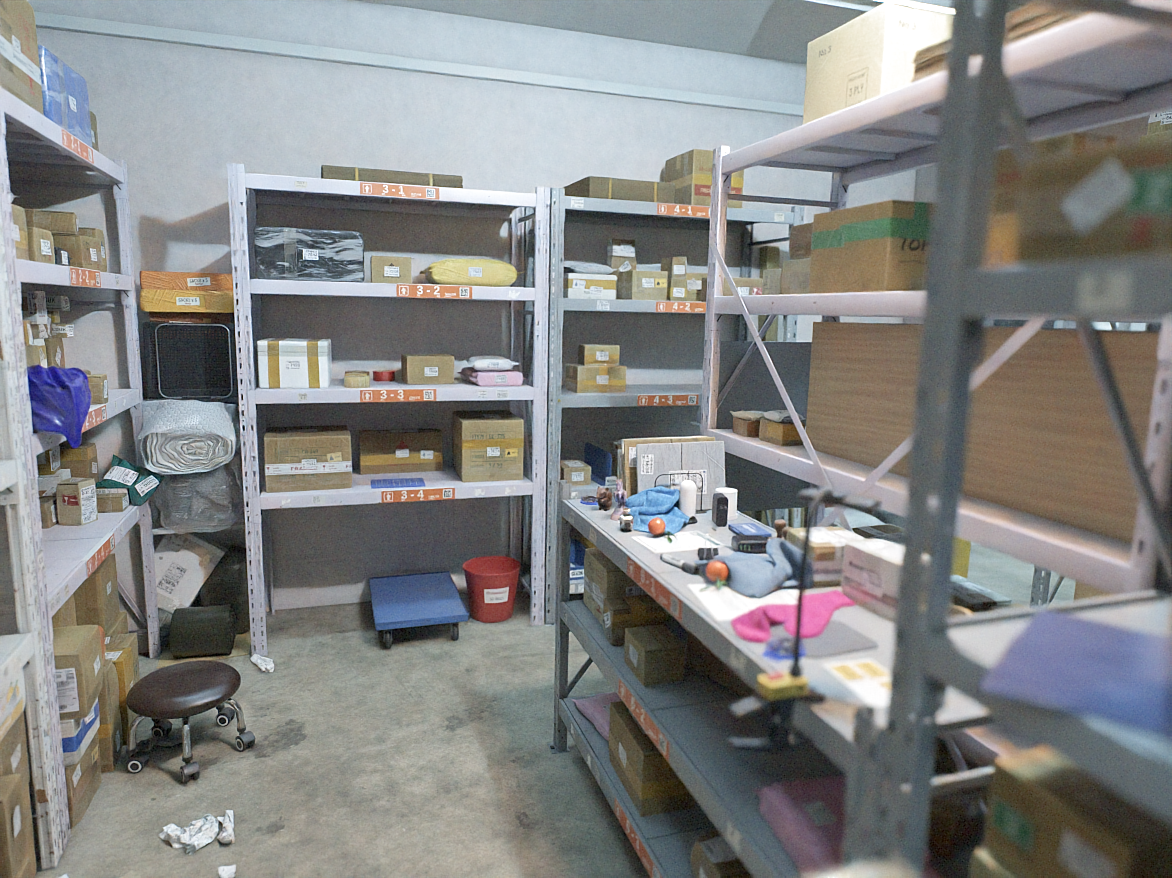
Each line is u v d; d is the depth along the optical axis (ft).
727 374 8.851
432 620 11.296
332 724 9.195
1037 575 10.809
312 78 11.544
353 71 11.705
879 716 3.903
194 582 11.343
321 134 11.704
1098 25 4.175
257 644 10.901
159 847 7.056
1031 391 5.116
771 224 14.330
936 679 3.141
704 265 14.036
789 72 13.959
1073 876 2.937
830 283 6.717
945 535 3.134
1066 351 4.864
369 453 12.100
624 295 12.275
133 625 10.847
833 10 11.543
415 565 13.227
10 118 6.409
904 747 3.331
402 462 12.291
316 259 10.523
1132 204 2.432
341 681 10.254
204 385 10.710
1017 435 5.231
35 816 6.746
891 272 6.068
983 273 2.855
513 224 12.661
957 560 14.731
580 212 12.668
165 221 11.237
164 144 11.080
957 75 2.944
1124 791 2.398
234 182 9.891
